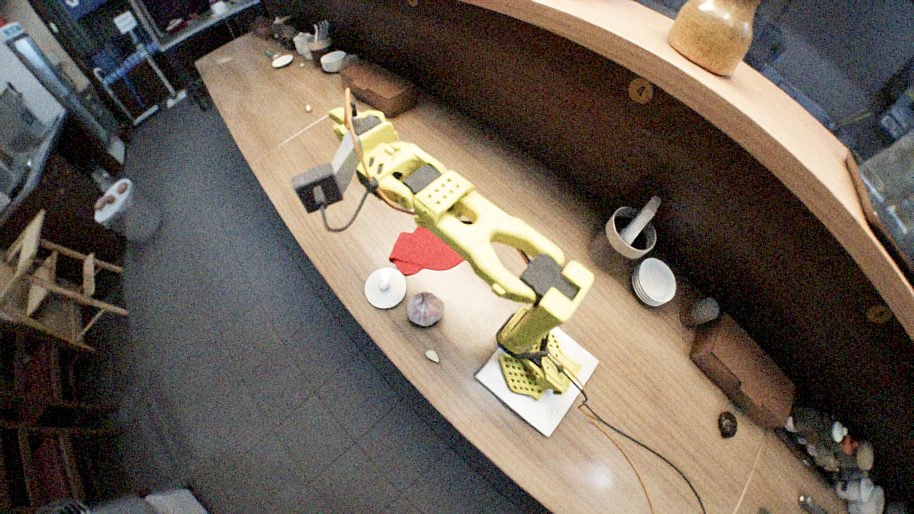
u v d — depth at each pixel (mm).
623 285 490
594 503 314
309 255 498
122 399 924
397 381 1164
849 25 650
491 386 391
